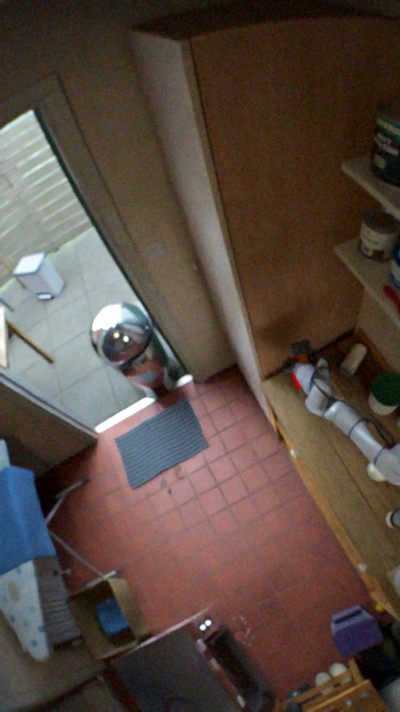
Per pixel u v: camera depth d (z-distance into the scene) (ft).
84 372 8.206
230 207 2.327
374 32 1.418
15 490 4.337
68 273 9.488
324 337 4.991
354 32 1.391
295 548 6.778
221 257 3.130
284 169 2.250
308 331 4.597
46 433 6.184
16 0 0.791
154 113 2.564
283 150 2.094
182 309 5.723
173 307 5.558
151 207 3.777
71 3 1.128
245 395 7.929
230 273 3.011
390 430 4.685
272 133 1.929
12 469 4.481
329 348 5.123
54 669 4.322
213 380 8.067
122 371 6.553
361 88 1.840
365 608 6.330
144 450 7.472
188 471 7.332
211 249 3.430
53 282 8.773
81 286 9.250
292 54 1.437
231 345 6.948
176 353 7.344
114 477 7.271
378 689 5.697
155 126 2.753
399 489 4.408
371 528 4.243
